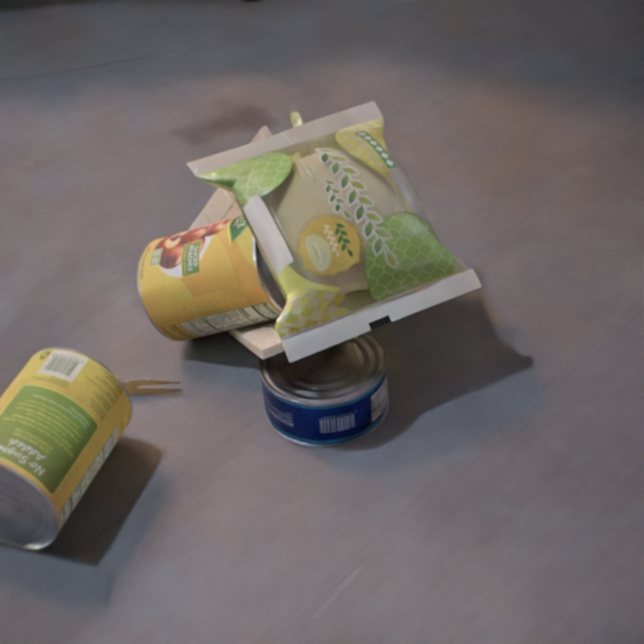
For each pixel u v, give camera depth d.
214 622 0.639
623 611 0.626
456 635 0.622
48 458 0.658
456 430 0.743
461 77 1.119
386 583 0.652
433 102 1.084
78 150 1.060
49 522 0.665
